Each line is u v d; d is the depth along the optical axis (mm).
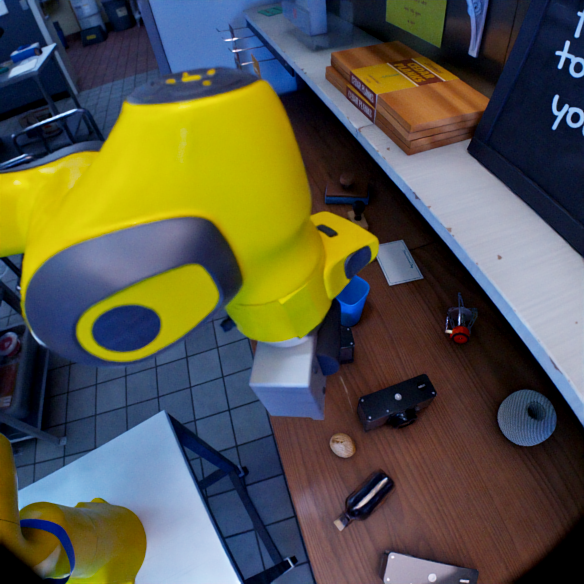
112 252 151
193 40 1172
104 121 3552
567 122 315
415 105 453
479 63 511
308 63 705
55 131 3001
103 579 453
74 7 5772
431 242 793
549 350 267
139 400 1552
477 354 610
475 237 354
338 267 254
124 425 1482
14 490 351
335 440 525
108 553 468
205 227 167
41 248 153
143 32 5887
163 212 161
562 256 324
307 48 766
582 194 312
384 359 629
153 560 537
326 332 296
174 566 529
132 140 153
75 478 639
